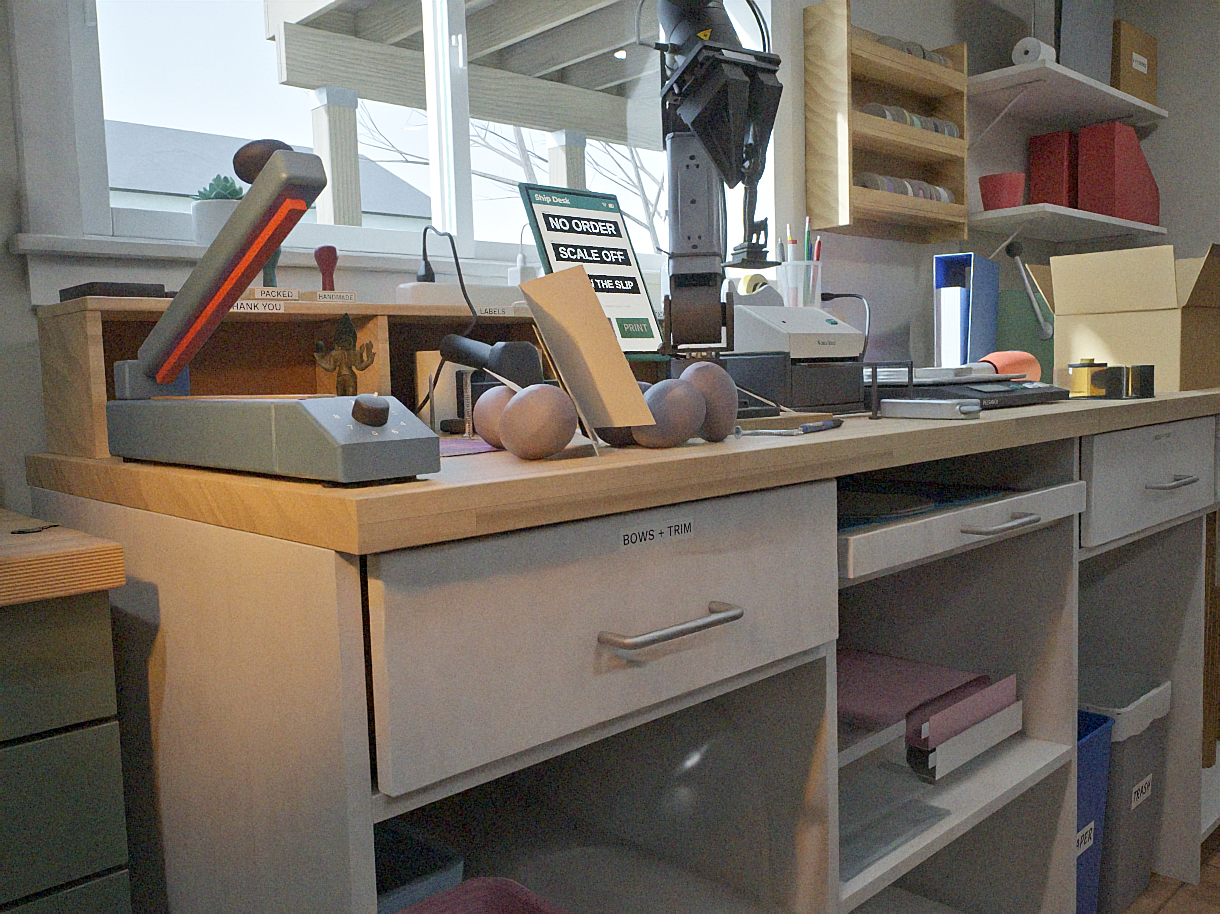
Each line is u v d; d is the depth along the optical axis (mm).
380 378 1234
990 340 2298
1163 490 1618
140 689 917
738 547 888
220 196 1322
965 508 1181
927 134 2265
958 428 1126
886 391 1491
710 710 1138
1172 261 1828
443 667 679
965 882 1589
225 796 796
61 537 836
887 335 2379
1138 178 2762
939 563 1579
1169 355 1867
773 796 1082
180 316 877
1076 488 1383
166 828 897
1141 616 1903
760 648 915
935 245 2514
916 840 1182
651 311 1374
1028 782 1356
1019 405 1523
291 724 702
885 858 1142
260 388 1295
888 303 2376
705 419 963
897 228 2378
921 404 1251
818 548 972
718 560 870
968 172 2615
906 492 1473
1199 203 2836
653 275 1790
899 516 1249
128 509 903
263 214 759
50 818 801
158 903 927
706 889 1126
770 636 925
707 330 1134
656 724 1201
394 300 1450
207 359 1247
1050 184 2770
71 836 812
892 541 1063
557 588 746
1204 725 2171
